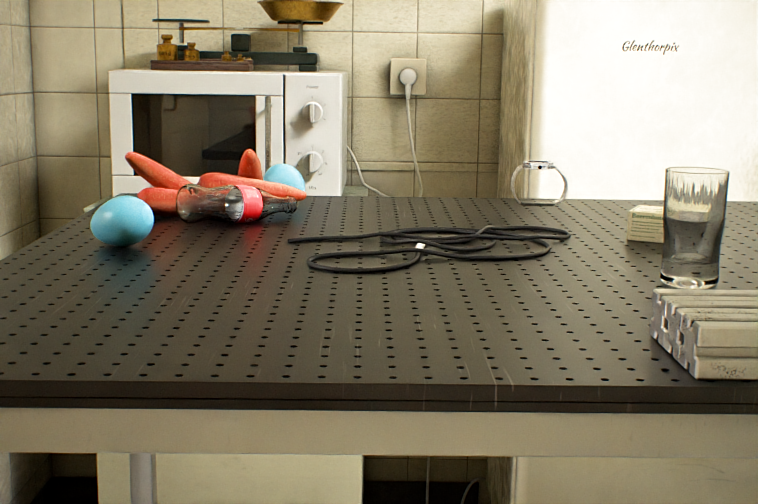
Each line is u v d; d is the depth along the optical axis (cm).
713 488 194.4
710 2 177.0
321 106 200.1
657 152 182.0
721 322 73.2
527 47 190.0
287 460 212.4
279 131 201.1
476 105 237.8
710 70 179.2
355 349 79.2
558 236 127.6
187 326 85.1
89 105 238.5
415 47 235.2
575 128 181.2
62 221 243.8
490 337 83.2
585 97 180.2
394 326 86.1
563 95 180.1
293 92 199.6
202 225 135.3
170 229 131.9
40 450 72.8
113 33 235.3
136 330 83.6
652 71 179.3
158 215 141.0
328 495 213.9
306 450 73.1
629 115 180.8
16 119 227.3
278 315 89.2
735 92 180.0
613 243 126.8
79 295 95.4
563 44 178.4
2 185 219.5
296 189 145.1
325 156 202.0
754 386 71.7
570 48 178.5
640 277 107.2
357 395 71.2
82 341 80.2
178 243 122.2
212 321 86.8
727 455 73.7
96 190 242.3
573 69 179.2
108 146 240.3
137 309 90.5
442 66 236.1
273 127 200.9
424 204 157.8
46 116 239.0
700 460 193.3
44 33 235.3
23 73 231.3
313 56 217.7
